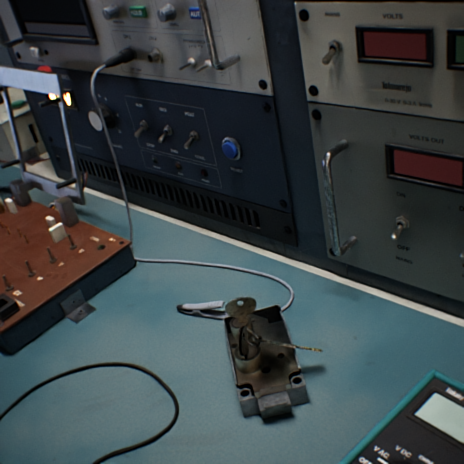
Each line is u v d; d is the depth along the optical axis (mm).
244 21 556
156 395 563
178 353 603
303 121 575
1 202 864
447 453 413
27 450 538
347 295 625
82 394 583
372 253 601
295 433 497
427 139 489
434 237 538
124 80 734
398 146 508
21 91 1181
